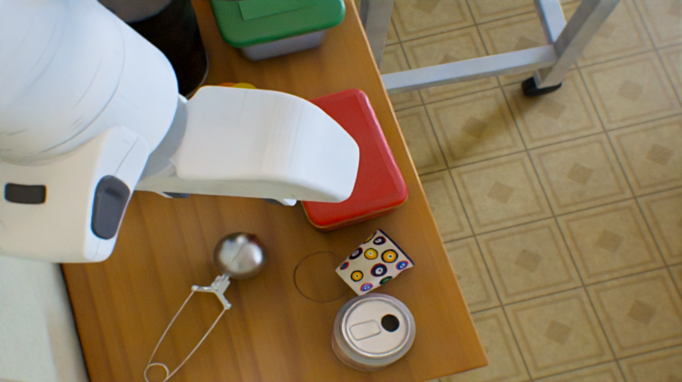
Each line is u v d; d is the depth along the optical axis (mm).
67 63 382
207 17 980
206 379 874
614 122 1829
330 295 898
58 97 387
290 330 888
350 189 502
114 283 898
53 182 418
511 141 1815
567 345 1705
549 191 1787
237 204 923
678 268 1749
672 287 1739
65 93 388
